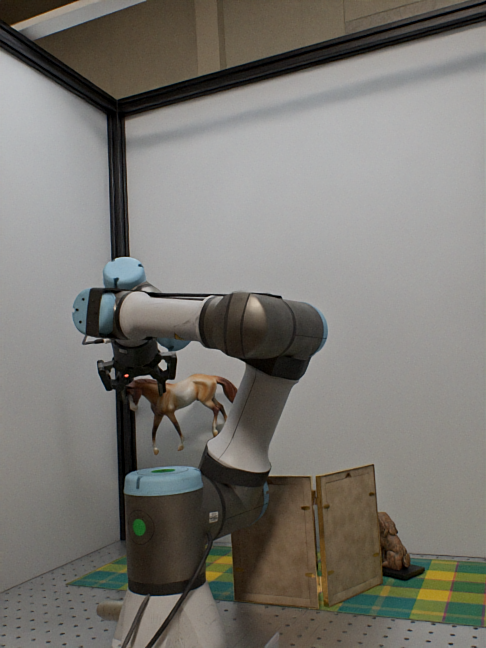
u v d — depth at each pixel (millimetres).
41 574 1047
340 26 1358
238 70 1227
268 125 1224
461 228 1060
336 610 812
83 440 1181
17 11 1747
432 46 1103
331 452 1123
